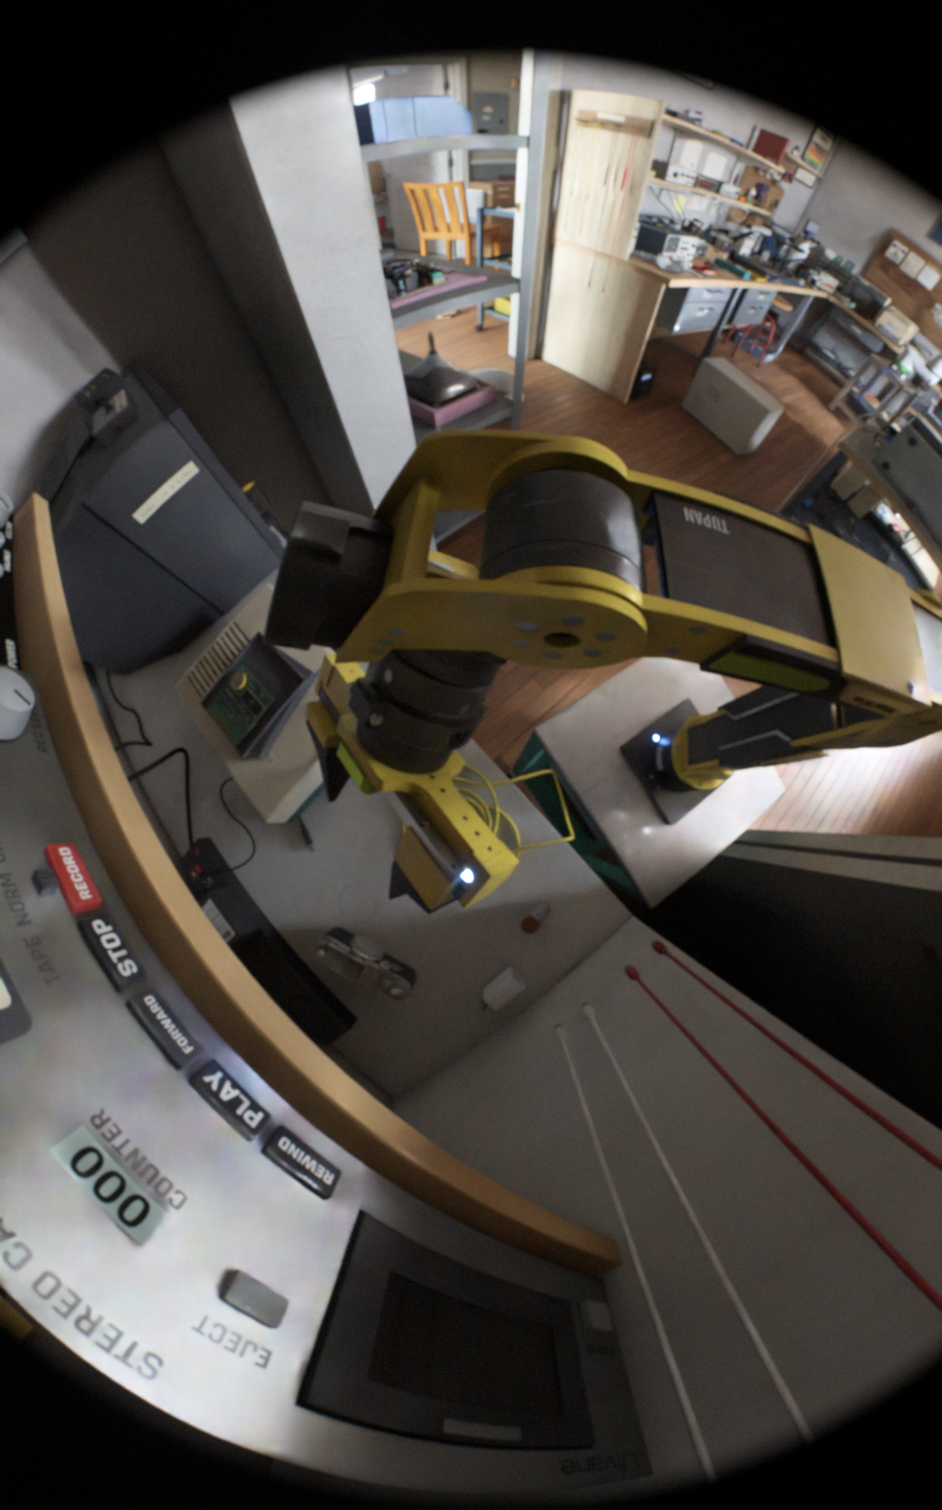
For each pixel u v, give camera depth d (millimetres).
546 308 1114
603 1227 137
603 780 580
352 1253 60
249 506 387
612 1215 143
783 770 1313
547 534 98
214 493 330
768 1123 116
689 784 499
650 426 1426
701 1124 168
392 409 479
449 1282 65
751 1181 110
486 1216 105
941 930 230
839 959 478
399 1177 107
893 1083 492
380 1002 497
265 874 507
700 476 1405
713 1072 200
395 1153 108
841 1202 57
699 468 1410
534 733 603
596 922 508
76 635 342
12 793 77
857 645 108
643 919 1274
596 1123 231
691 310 883
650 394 1451
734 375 1084
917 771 1323
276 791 433
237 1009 111
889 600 111
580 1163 200
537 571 98
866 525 919
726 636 112
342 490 729
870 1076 596
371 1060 490
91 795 116
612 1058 252
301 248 149
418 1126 377
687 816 578
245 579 492
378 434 514
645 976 369
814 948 550
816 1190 81
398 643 133
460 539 1359
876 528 920
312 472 738
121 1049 66
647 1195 143
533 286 961
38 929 64
